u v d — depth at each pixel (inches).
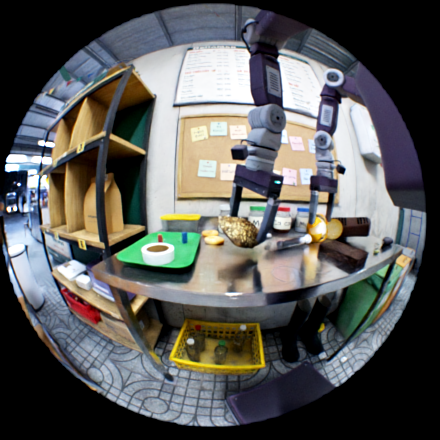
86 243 14.48
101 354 13.42
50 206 16.23
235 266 10.95
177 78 22.17
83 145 12.55
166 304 29.77
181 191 25.32
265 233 11.80
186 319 28.39
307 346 18.97
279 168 23.49
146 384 10.24
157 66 21.46
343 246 10.77
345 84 5.17
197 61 20.55
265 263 11.21
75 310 20.83
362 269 6.73
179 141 23.91
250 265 11.02
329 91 7.98
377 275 13.09
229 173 24.28
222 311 28.87
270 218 10.91
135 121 23.32
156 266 9.13
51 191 16.18
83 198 19.16
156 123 24.23
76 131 13.60
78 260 29.95
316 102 20.07
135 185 25.15
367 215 22.90
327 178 12.80
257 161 10.28
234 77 21.05
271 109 8.00
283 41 3.48
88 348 12.73
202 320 29.75
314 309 22.93
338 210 23.81
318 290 7.03
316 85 18.82
